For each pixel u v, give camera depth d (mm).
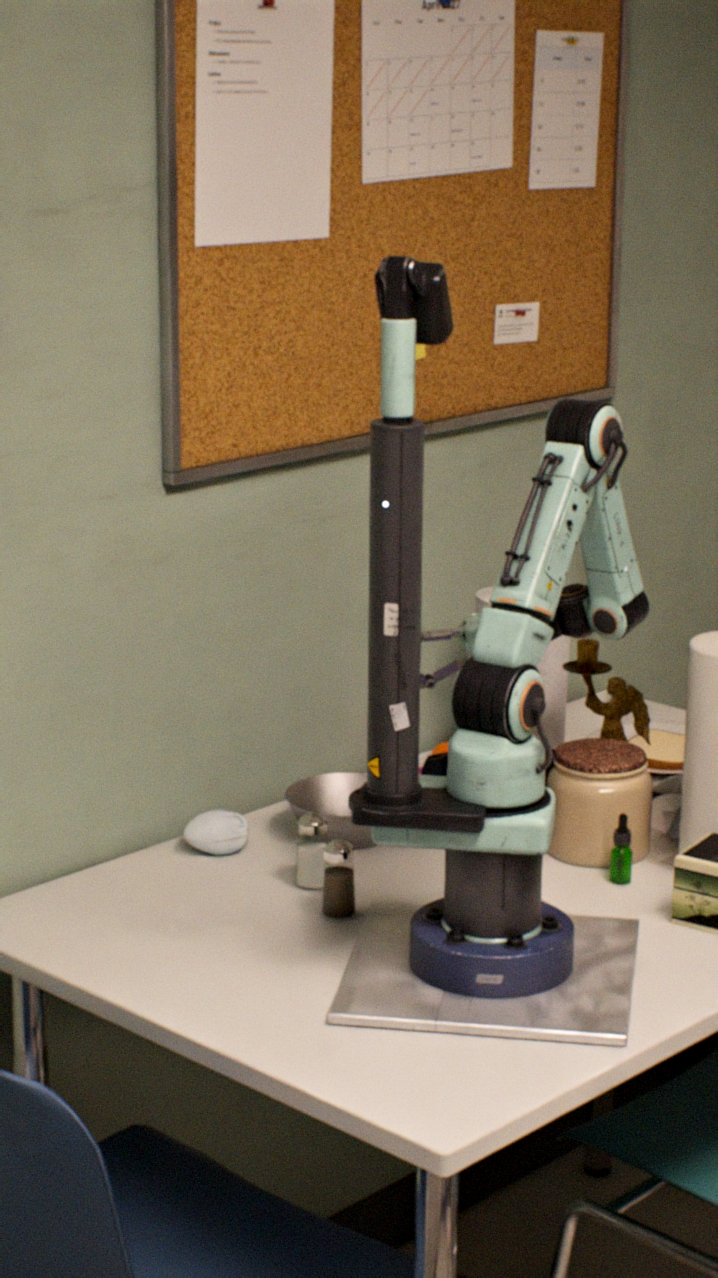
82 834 2655
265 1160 3009
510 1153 3409
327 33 2666
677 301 3293
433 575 3020
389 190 2796
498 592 2299
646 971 2398
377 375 2846
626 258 3186
